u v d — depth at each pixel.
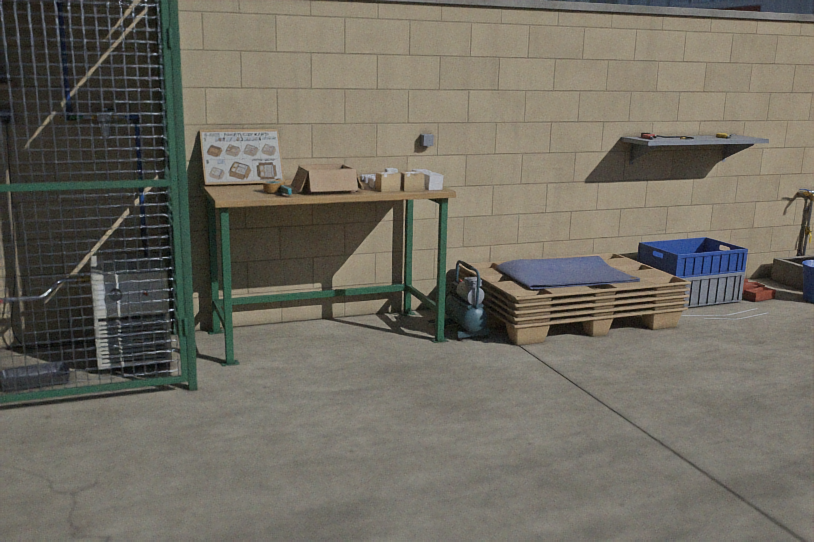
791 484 3.094
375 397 3.820
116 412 3.601
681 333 4.835
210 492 2.952
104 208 4.361
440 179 4.401
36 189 3.369
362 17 4.599
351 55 4.631
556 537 2.714
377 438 3.403
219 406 3.686
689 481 3.101
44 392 3.584
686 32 5.391
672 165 5.618
